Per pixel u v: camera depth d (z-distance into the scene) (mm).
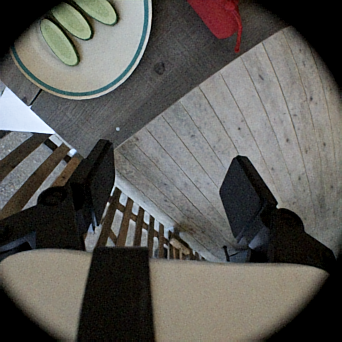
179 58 277
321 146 1174
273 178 1371
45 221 52
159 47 268
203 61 279
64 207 57
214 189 1456
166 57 277
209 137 1170
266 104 1020
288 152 1219
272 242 58
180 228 1798
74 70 283
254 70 908
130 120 346
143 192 1497
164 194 1512
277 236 57
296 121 1072
